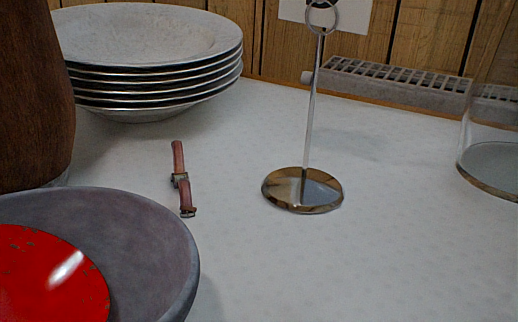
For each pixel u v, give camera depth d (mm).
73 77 495
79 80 534
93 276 322
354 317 348
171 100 541
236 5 869
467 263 400
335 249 406
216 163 510
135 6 664
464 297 369
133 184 472
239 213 441
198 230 419
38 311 310
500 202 474
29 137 387
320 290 368
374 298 364
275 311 349
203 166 504
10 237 318
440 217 449
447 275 388
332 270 386
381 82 720
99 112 543
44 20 389
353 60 784
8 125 375
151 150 526
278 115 609
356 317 348
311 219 438
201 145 540
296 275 379
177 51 624
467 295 371
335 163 520
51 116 398
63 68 416
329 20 401
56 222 346
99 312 303
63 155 425
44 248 326
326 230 426
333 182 475
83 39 612
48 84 395
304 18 410
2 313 302
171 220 321
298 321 343
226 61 560
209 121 588
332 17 399
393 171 512
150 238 335
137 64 493
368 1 381
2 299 307
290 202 446
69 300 315
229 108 620
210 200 455
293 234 420
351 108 635
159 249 329
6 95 372
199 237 411
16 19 364
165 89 508
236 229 422
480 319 353
